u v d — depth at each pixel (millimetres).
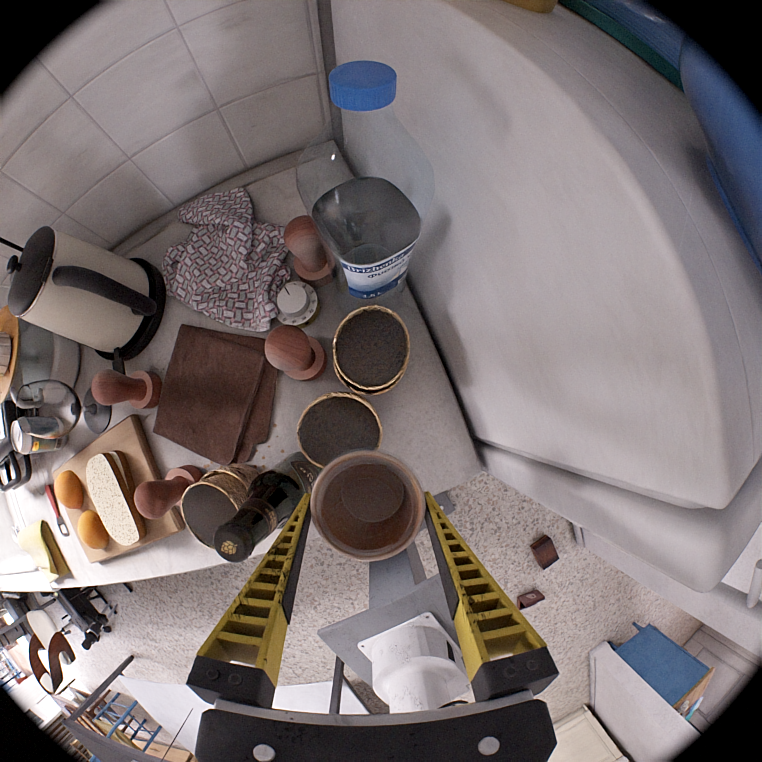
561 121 81
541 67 72
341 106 104
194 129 285
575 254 120
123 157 257
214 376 394
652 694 614
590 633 1230
